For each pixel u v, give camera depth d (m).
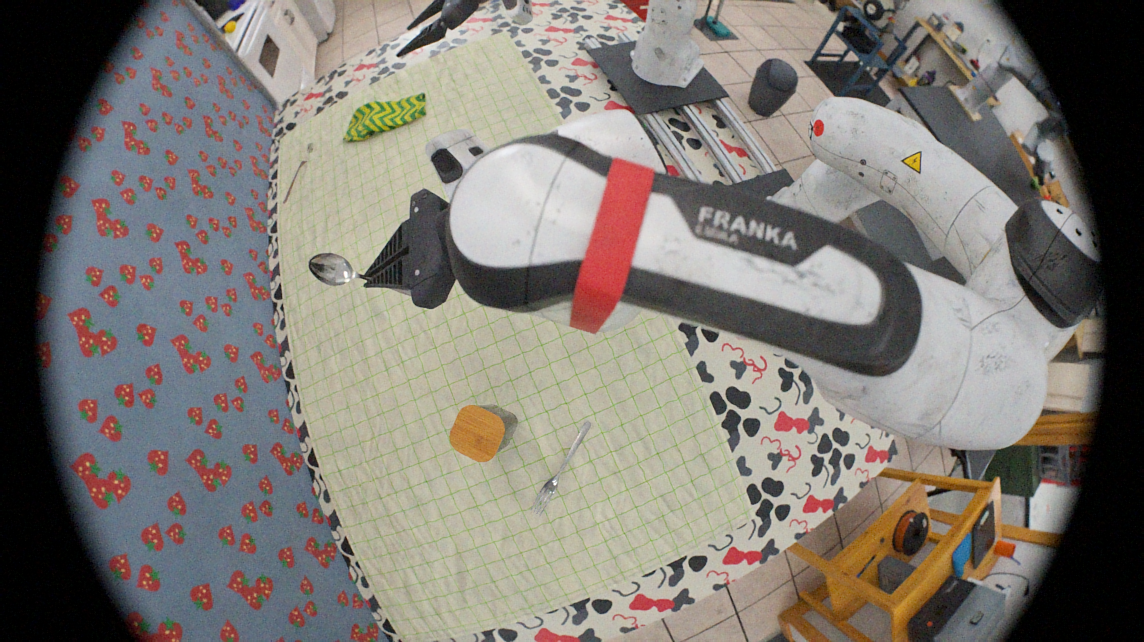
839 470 0.594
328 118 0.794
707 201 0.134
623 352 0.651
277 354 0.645
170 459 0.278
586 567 0.569
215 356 0.449
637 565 0.568
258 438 0.495
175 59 0.328
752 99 1.598
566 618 0.545
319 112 0.804
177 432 0.310
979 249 0.184
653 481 0.602
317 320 0.667
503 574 0.565
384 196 0.726
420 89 0.800
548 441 0.619
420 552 0.572
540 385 0.640
